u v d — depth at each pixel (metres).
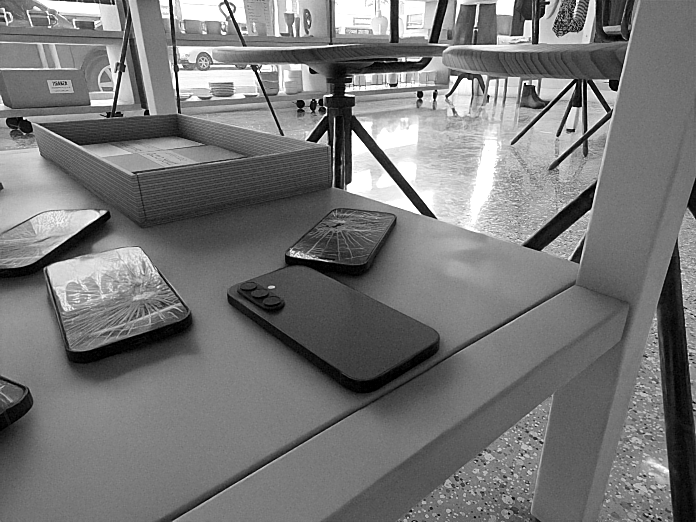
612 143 0.319
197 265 0.400
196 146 0.844
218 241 0.451
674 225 0.329
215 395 0.247
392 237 0.459
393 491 0.204
